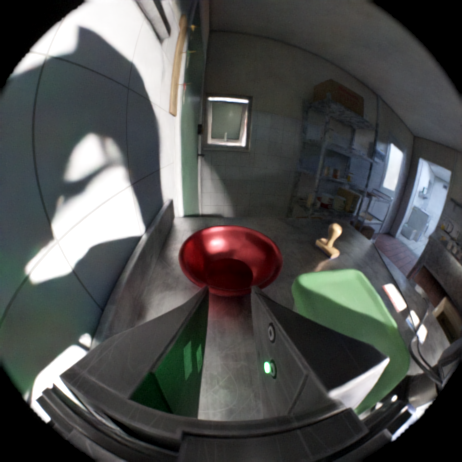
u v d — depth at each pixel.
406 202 1.841
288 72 0.990
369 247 0.343
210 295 0.219
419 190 1.914
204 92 1.095
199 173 1.380
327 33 0.369
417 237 2.048
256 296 0.073
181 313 0.051
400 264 1.440
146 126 0.212
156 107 0.232
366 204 1.931
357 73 0.768
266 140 1.401
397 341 0.061
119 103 0.117
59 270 0.065
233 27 0.605
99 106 0.085
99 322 0.098
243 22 0.515
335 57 0.692
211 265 0.274
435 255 0.869
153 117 0.232
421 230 1.901
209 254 0.286
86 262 0.102
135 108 0.158
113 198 0.152
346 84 0.978
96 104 0.080
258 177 1.602
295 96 1.148
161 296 0.206
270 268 0.236
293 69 0.963
